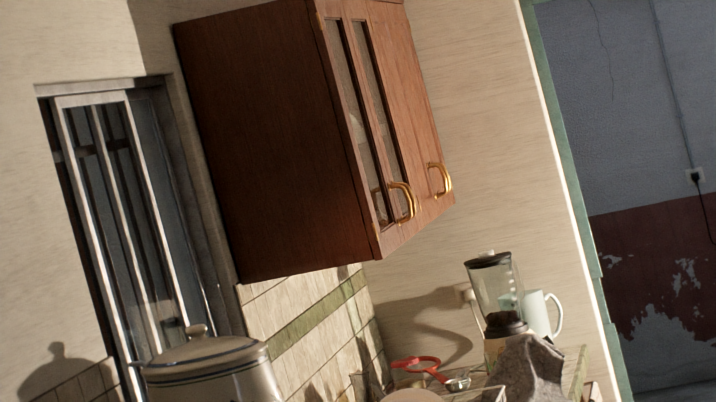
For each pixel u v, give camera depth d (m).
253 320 4.024
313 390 4.406
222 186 3.986
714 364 8.587
